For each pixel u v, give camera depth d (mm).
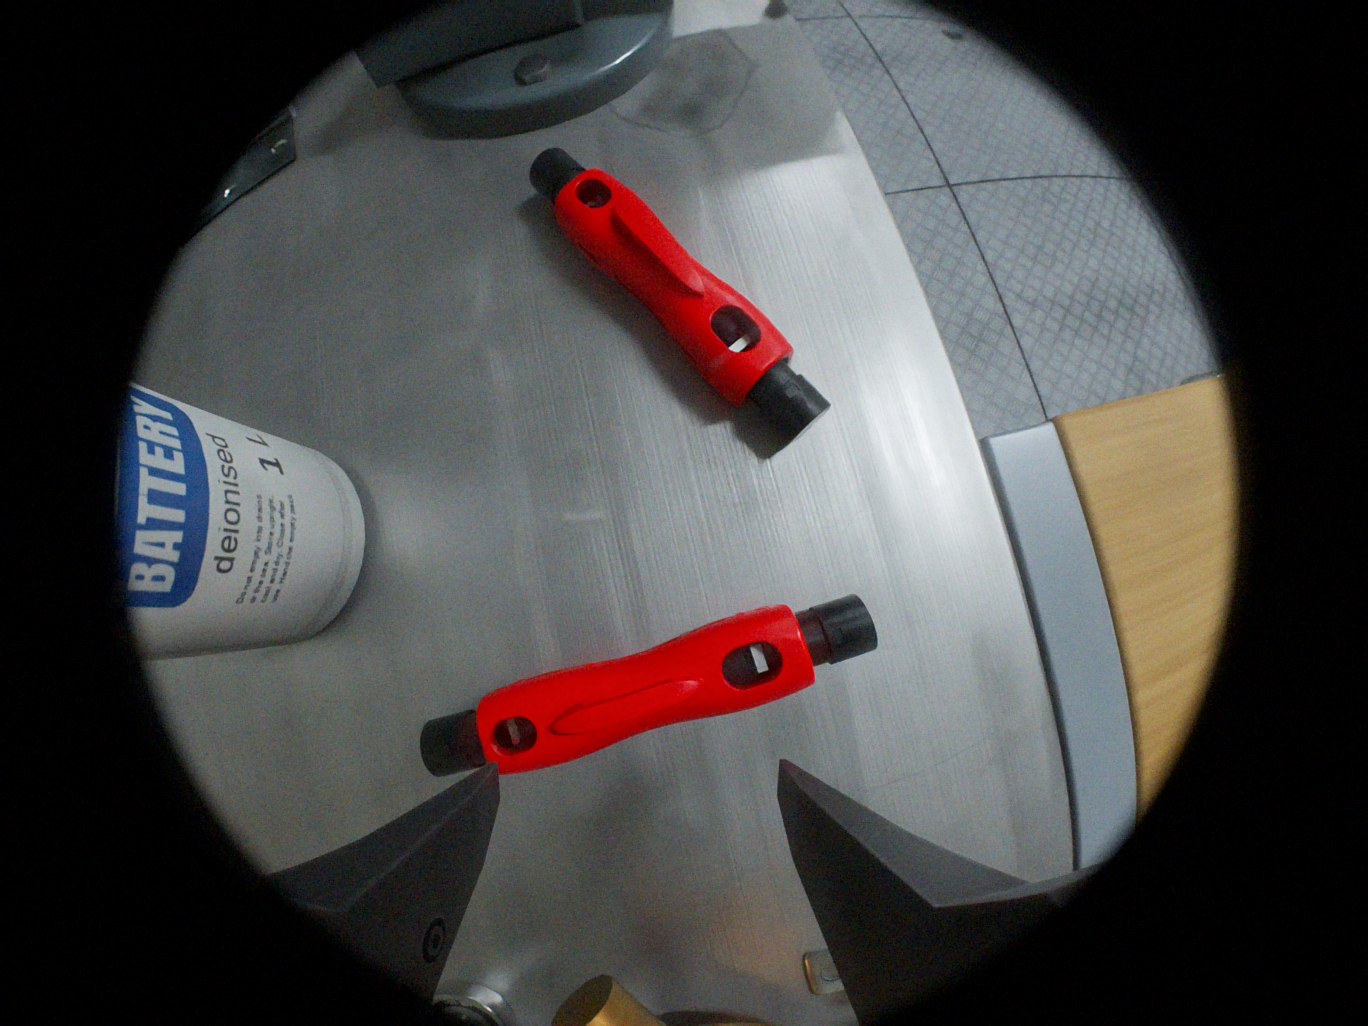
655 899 158
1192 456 171
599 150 202
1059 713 162
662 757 165
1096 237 1146
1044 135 1203
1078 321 1112
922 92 1234
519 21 177
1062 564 168
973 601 168
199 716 173
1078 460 174
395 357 192
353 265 200
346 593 170
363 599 178
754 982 151
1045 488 173
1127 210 1158
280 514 136
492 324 192
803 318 186
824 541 173
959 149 1199
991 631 166
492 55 189
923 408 179
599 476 181
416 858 70
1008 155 1193
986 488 174
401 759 168
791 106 202
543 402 186
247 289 202
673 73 208
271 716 172
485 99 191
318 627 168
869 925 69
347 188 207
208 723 173
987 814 157
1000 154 1194
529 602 175
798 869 94
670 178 198
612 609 173
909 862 67
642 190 198
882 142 1209
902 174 1191
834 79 1249
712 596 172
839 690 166
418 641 174
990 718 162
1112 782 155
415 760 168
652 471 180
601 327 189
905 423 178
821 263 189
